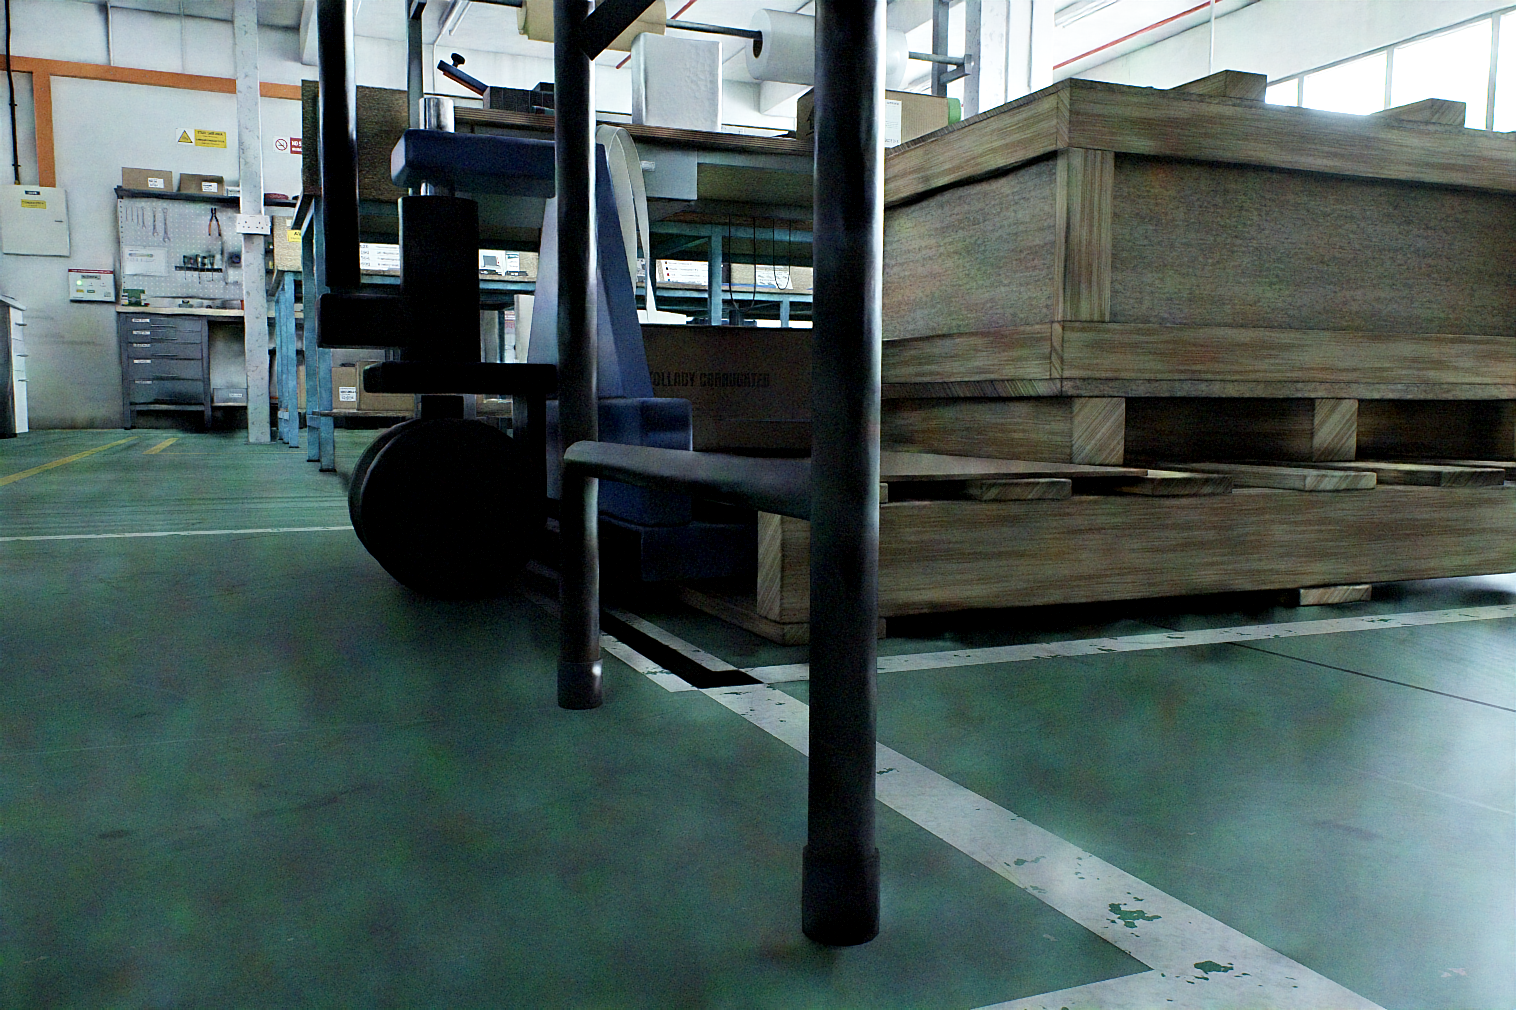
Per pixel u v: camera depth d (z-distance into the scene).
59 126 9.324
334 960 0.427
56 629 1.052
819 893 0.440
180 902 0.477
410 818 0.573
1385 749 0.699
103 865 0.515
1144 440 1.692
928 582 1.039
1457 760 0.678
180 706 0.785
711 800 0.601
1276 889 0.494
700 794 0.610
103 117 9.430
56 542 1.711
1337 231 1.444
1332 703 0.807
